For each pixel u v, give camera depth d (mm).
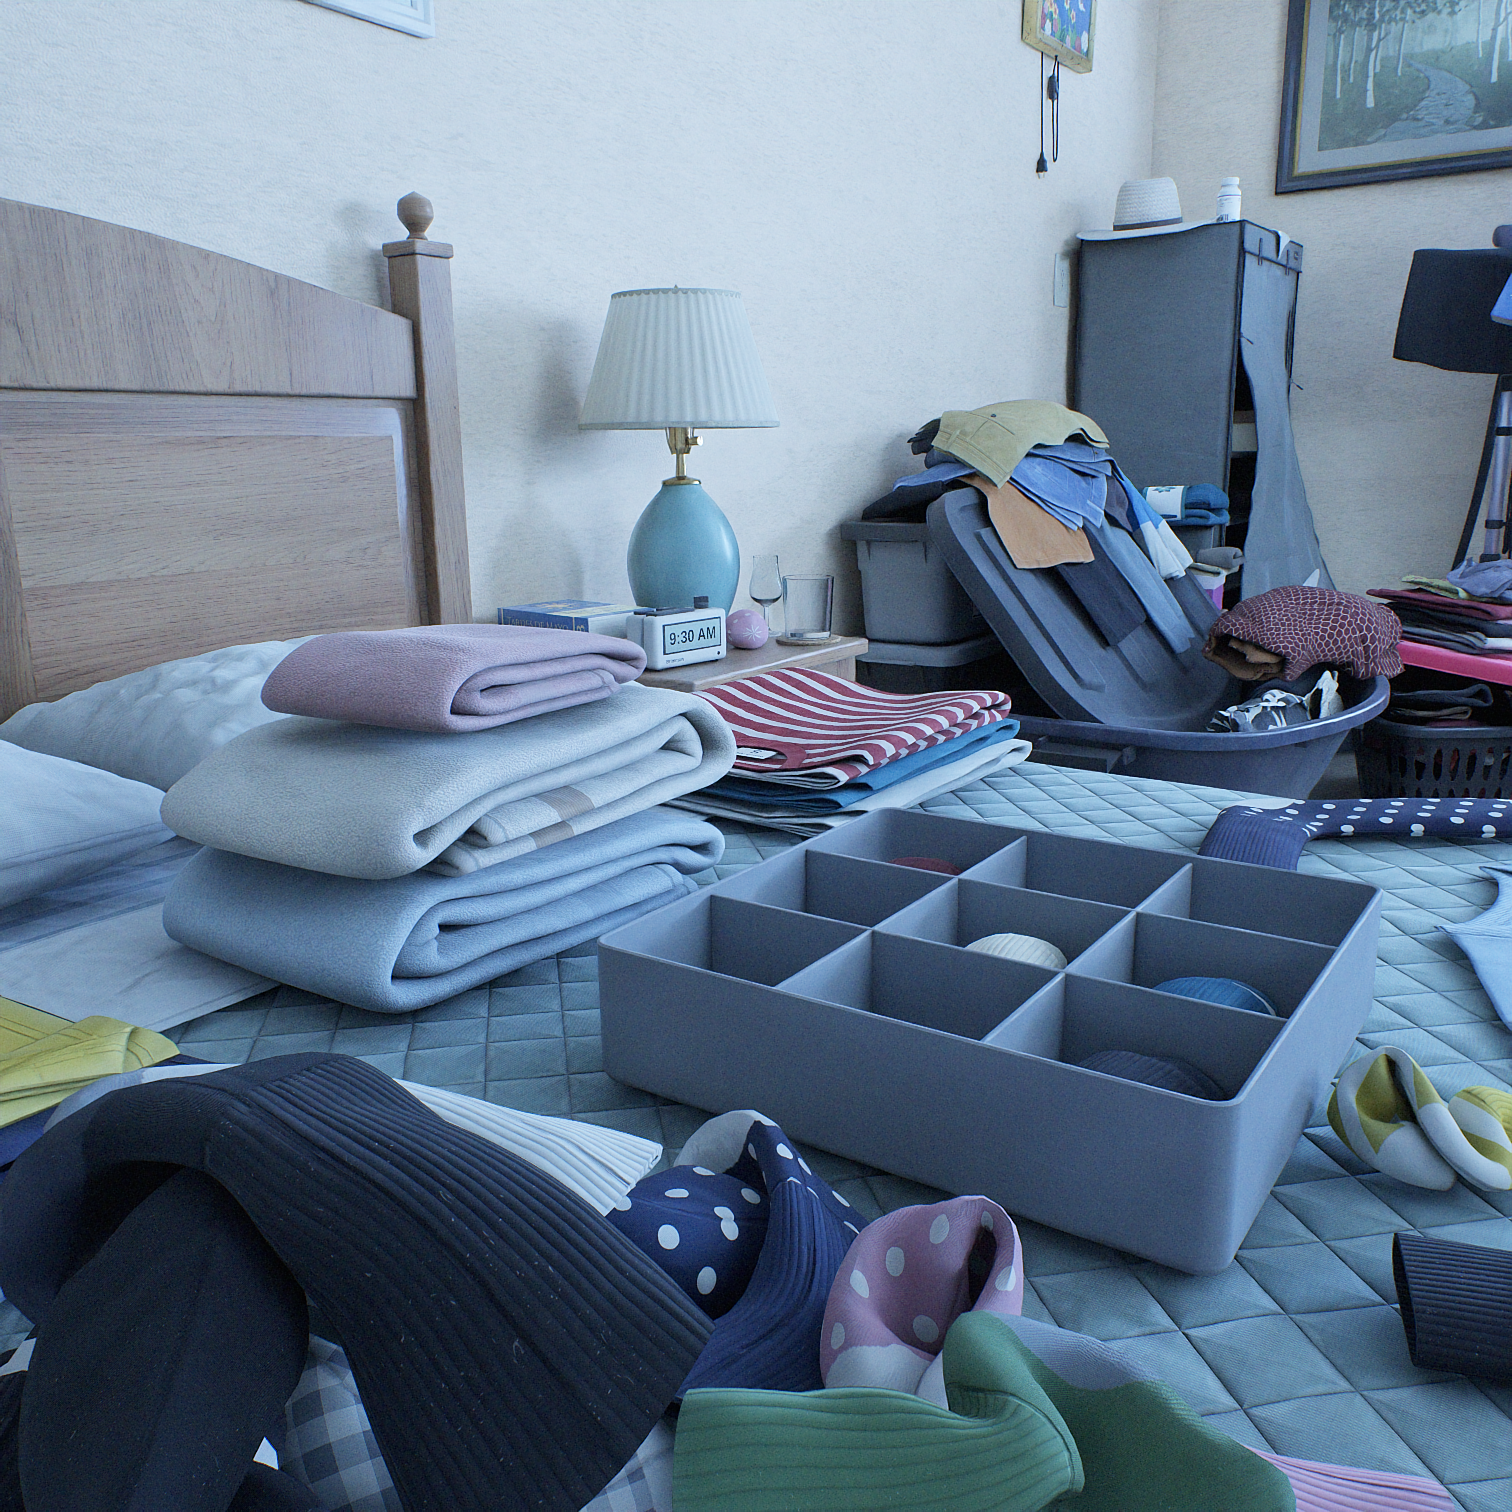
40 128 1387
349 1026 756
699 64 2246
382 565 1731
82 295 1369
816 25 2513
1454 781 2978
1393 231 3716
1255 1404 445
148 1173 355
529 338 1996
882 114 2744
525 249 1968
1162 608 2965
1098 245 3557
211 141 1544
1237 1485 276
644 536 1997
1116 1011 609
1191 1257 504
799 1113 600
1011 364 3399
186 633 1513
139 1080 433
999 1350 314
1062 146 3498
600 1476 269
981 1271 420
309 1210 303
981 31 3055
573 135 2022
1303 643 2673
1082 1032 621
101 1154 330
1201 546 3544
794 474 2632
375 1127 327
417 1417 284
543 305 2012
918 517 2955
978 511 2667
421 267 1707
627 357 1894
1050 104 3406
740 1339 405
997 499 2671
